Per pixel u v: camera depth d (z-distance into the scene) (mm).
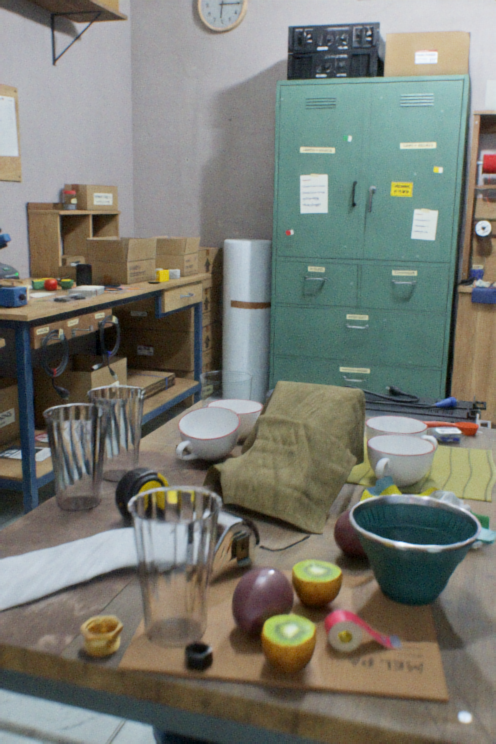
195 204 4999
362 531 776
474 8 4258
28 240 4002
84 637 737
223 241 4992
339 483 1051
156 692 678
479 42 4286
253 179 4846
